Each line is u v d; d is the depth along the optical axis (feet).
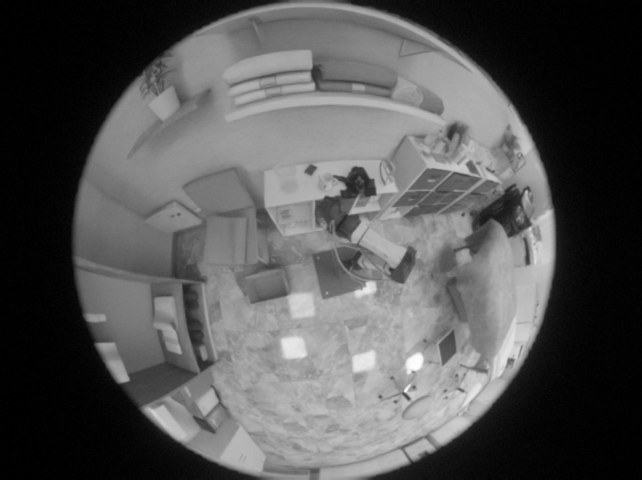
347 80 0.942
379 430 2.597
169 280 2.733
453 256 4.667
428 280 4.453
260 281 4.458
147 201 2.542
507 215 2.850
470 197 3.480
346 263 2.728
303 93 1.059
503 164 1.757
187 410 1.591
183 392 1.731
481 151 2.150
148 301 2.725
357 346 3.952
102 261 1.114
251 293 3.977
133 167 1.389
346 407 3.236
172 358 2.446
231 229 3.196
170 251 4.379
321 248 4.753
